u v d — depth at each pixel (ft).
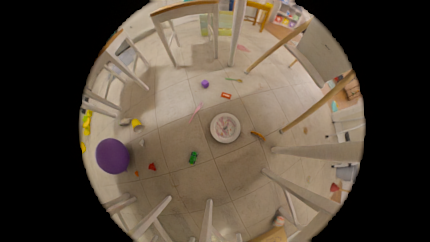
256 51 2.264
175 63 1.809
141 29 1.927
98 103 1.545
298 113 1.813
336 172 1.445
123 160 1.014
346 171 1.031
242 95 1.795
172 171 1.385
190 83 1.801
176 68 1.905
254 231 1.121
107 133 1.373
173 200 1.243
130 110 1.584
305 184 1.408
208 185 1.376
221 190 1.366
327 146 0.483
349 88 2.344
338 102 2.303
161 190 1.267
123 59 2.099
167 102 1.675
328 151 0.451
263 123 1.684
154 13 0.489
